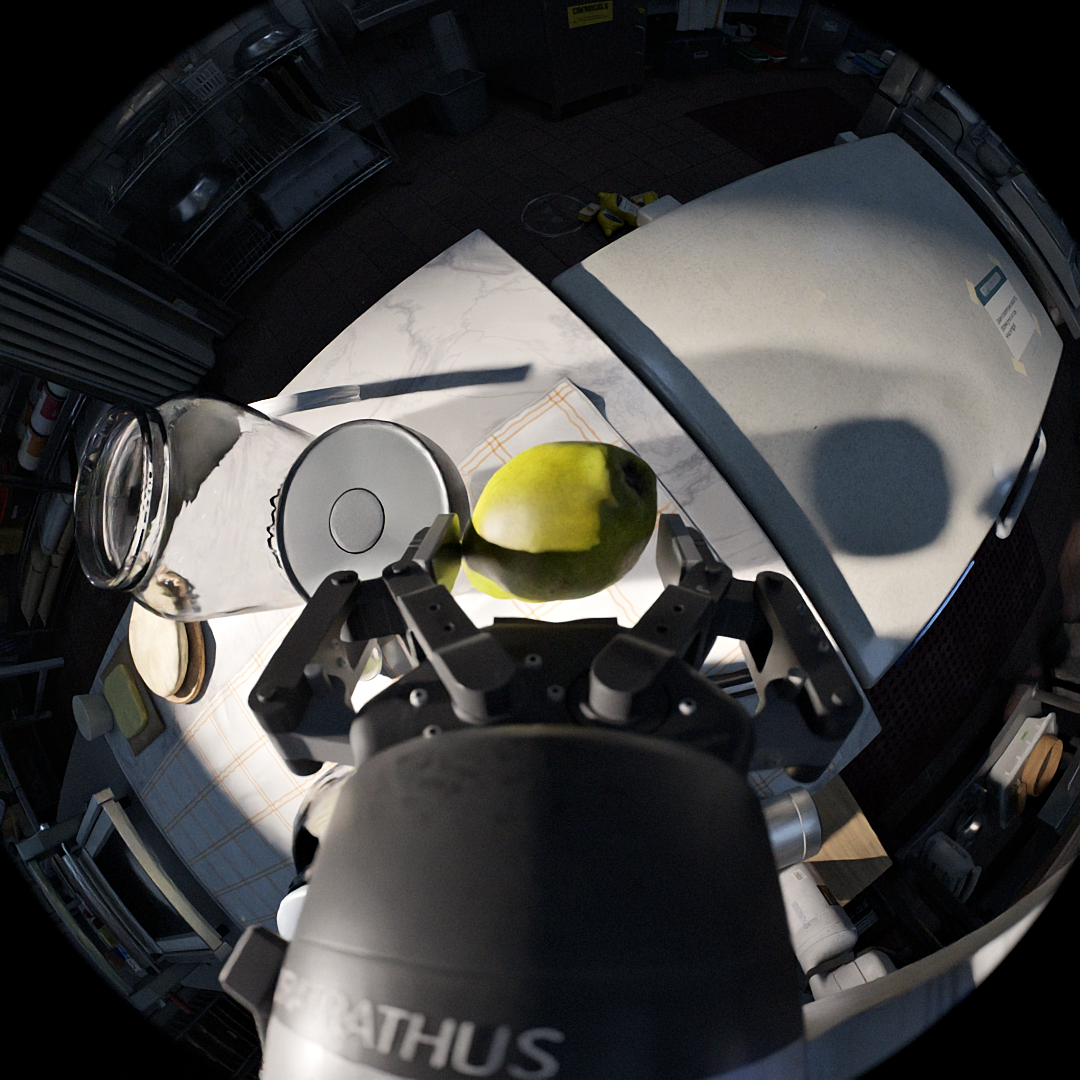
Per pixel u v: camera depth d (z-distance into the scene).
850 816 0.512
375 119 0.950
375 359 0.413
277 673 0.091
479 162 1.345
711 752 0.074
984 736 1.102
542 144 1.321
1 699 1.405
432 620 0.102
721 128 1.232
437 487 0.220
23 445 0.766
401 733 0.080
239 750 0.426
